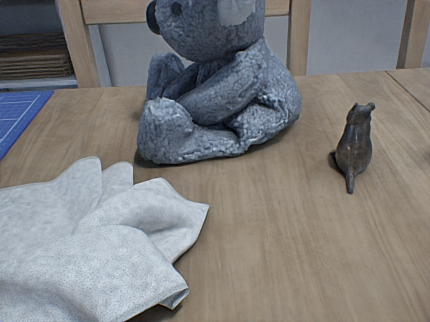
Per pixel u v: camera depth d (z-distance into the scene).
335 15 1.762
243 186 0.341
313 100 0.480
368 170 0.352
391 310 0.233
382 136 0.400
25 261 0.230
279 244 0.281
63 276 0.219
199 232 0.283
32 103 0.505
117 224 0.258
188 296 0.248
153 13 0.350
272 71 0.378
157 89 0.443
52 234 0.299
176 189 0.342
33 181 0.363
